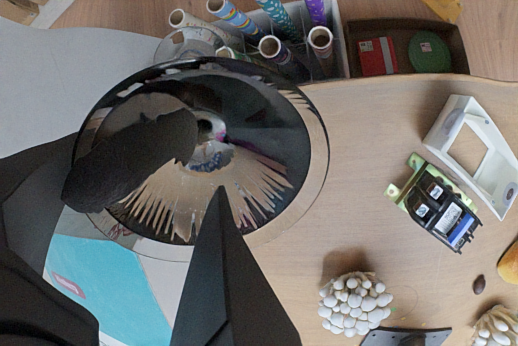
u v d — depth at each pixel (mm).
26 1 1242
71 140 79
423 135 275
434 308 328
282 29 648
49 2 1276
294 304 396
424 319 339
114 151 87
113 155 87
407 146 284
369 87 279
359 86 282
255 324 58
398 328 356
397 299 343
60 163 74
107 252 202
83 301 264
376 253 333
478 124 236
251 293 67
